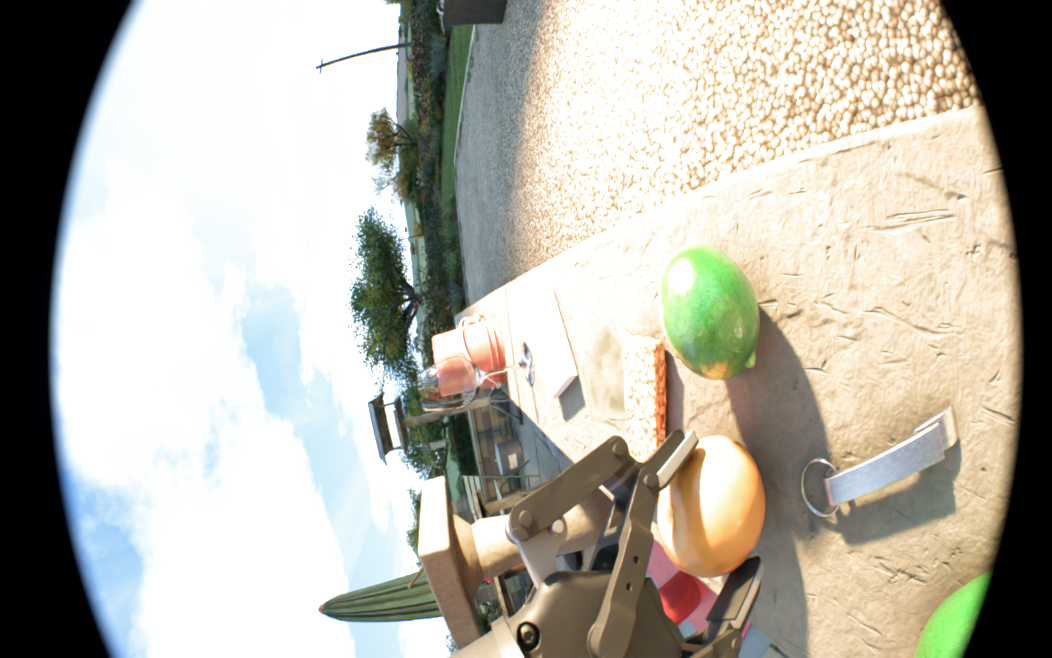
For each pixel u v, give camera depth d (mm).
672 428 199
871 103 115
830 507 73
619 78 678
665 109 560
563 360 352
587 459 107
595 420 324
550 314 370
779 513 105
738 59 324
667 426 205
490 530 764
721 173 465
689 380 177
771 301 107
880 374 50
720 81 386
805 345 90
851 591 50
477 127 2762
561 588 82
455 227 5817
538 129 1306
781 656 370
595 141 884
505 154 1915
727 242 129
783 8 185
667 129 575
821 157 62
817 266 78
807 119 240
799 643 73
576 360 351
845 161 51
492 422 3604
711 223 137
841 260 65
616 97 719
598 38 700
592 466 106
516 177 1760
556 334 362
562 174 1166
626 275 230
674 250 172
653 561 588
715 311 103
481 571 712
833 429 75
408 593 1545
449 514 750
